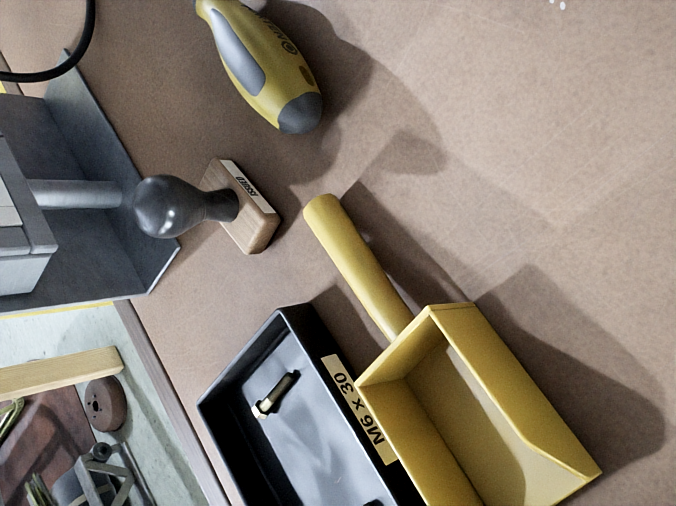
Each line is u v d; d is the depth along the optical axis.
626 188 0.241
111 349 2.265
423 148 0.297
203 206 0.338
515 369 0.263
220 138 0.391
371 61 0.314
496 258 0.277
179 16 0.409
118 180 0.461
